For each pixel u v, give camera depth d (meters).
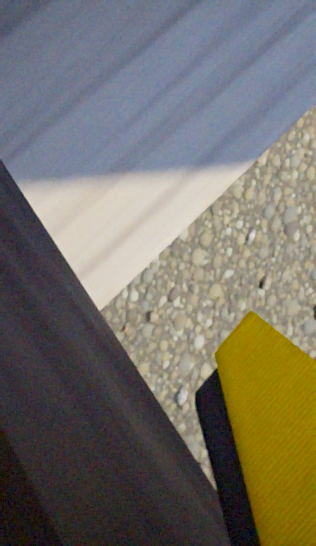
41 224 0.187
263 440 0.069
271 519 0.065
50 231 0.238
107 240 0.244
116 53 0.234
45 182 0.235
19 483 0.055
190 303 1.440
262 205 1.442
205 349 1.465
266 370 0.073
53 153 0.234
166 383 1.457
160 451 0.121
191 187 0.248
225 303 1.459
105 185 0.240
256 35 0.244
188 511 0.108
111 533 0.065
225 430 0.074
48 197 0.236
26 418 0.064
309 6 0.247
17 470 0.056
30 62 0.228
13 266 0.108
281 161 1.436
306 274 1.492
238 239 1.442
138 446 0.105
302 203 1.462
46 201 0.236
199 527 0.107
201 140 0.246
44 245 0.162
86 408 0.089
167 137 0.243
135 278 1.403
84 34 0.230
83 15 0.229
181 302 1.435
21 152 0.232
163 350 1.443
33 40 0.227
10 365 0.070
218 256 1.438
